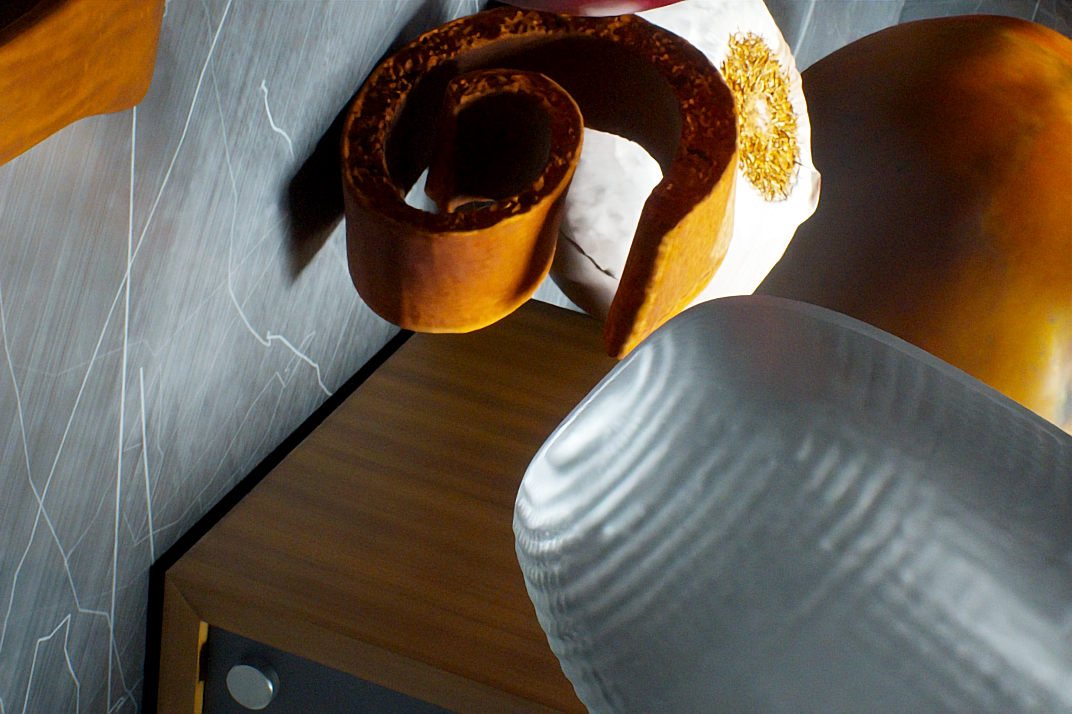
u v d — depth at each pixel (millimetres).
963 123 408
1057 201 399
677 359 89
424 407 303
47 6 176
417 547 272
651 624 87
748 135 321
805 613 85
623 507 88
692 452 87
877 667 84
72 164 220
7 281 214
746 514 85
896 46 435
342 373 305
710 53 316
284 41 259
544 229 273
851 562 84
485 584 267
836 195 407
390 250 268
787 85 334
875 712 84
